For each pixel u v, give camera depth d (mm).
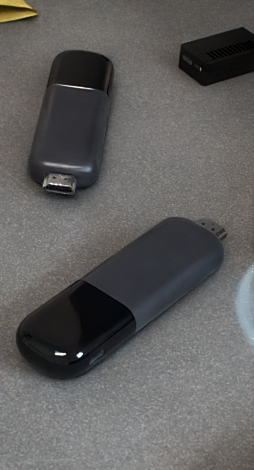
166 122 595
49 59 629
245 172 569
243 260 517
